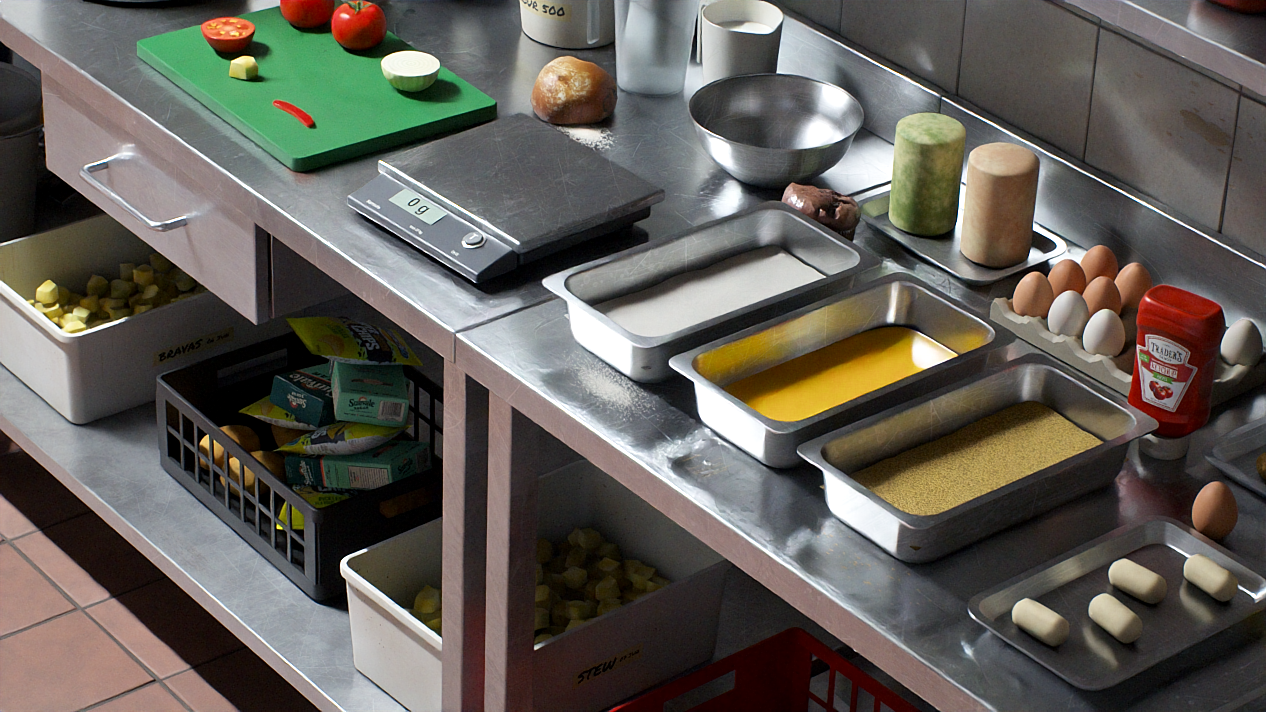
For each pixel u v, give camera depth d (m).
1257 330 3.265
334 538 3.978
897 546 2.951
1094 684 2.774
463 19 3.992
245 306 3.682
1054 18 3.482
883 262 3.476
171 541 4.124
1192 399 3.094
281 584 4.048
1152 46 3.375
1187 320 3.057
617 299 3.329
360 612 3.830
